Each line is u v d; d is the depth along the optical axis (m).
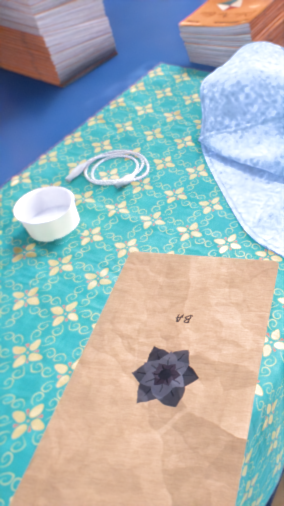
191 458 0.523
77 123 0.986
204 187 0.829
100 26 1.111
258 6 1.070
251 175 0.836
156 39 1.216
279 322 0.634
